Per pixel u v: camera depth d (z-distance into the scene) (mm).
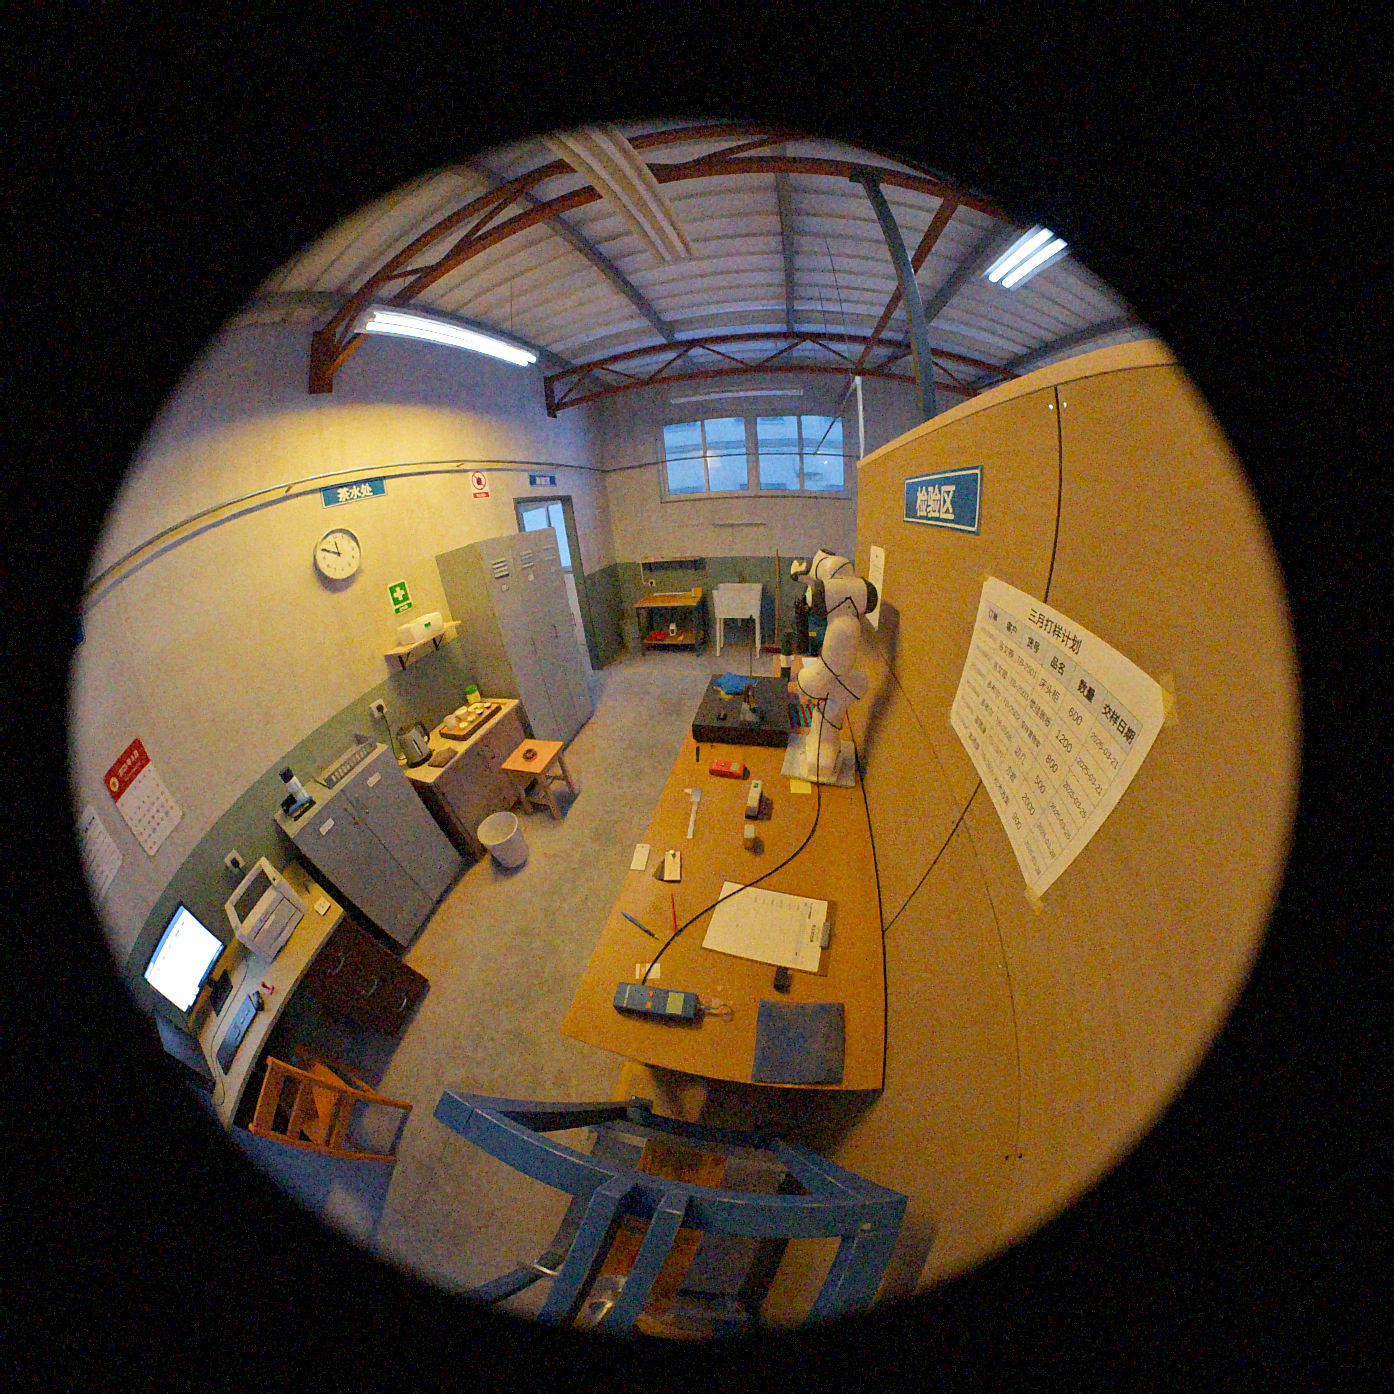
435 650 2026
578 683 3105
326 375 580
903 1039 474
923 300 884
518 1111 289
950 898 495
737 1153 538
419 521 1675
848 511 3423
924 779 707
